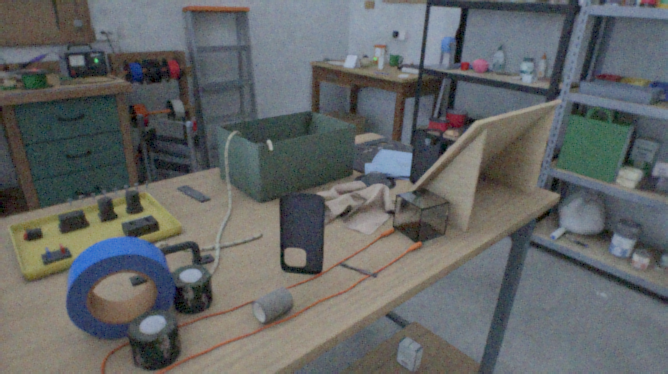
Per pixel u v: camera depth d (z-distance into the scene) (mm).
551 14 2448
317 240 697
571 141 2169
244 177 988
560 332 1814
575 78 2439
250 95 3118
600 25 2273
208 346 557
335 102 3882
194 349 551
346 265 737
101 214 846
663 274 2076
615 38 2235
